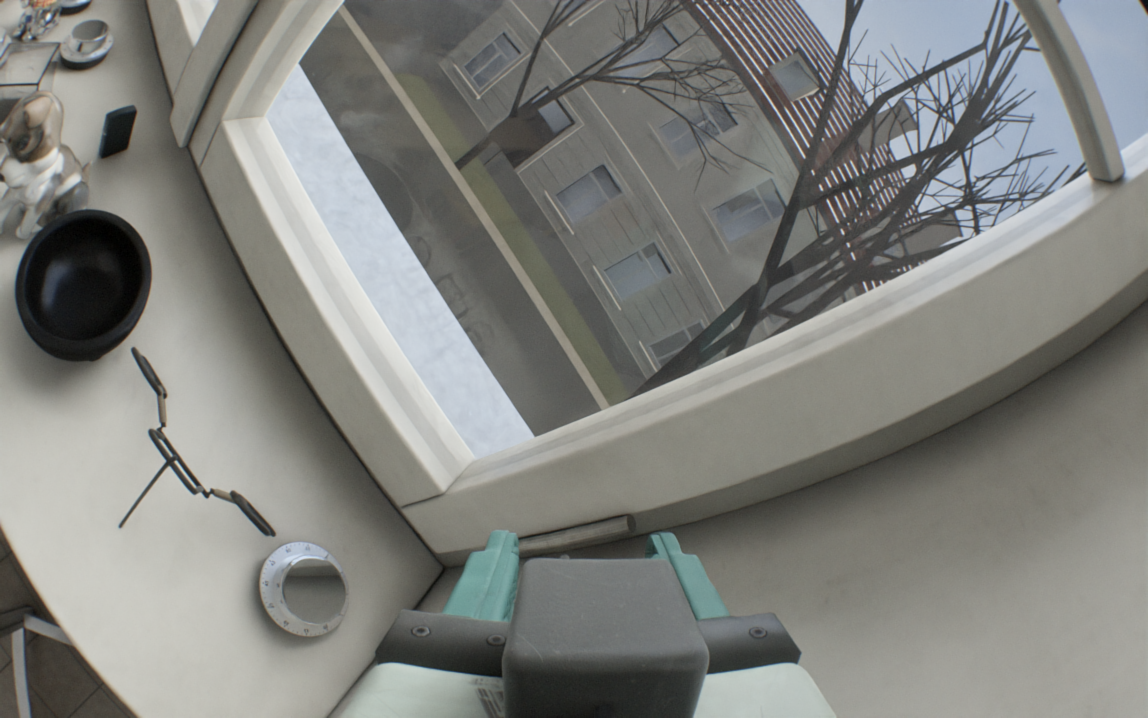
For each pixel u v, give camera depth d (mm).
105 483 210
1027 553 93
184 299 316
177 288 312
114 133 243
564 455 282
